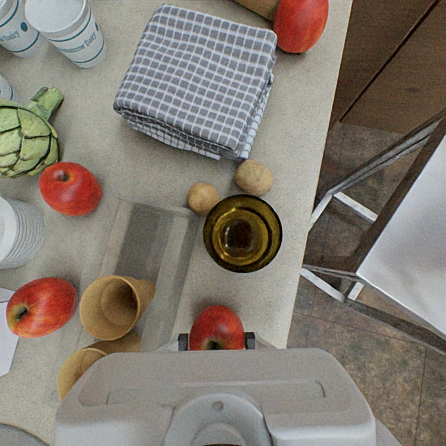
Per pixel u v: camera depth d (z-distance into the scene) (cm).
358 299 108.9
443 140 40.4
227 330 20.4
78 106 31.1
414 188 39.6
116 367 15.1
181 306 26.5
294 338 108.5
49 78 32.1
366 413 11.4
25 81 32.3
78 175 23.9
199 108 22.9
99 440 10.0
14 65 32.8
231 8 31.5
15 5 27.9
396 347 104.9
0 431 25.6
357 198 115.4
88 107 31.0
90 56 30.1
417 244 38.3
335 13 30.3
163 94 22.7
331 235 113.8
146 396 12.8
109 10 32.9
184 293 26.7
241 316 25.9
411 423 100.3
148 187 28.8
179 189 28.5
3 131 22.5
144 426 10.1
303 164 27.8
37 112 27.3
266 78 23.5
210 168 28.6
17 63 32.8
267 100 29.3
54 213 29.2
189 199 24.9
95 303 20.8
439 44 59.2
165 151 29.3
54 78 32.0
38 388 26.3
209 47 23.2
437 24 55.0
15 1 27.8
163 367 15.1
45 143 25.7
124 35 32.2
